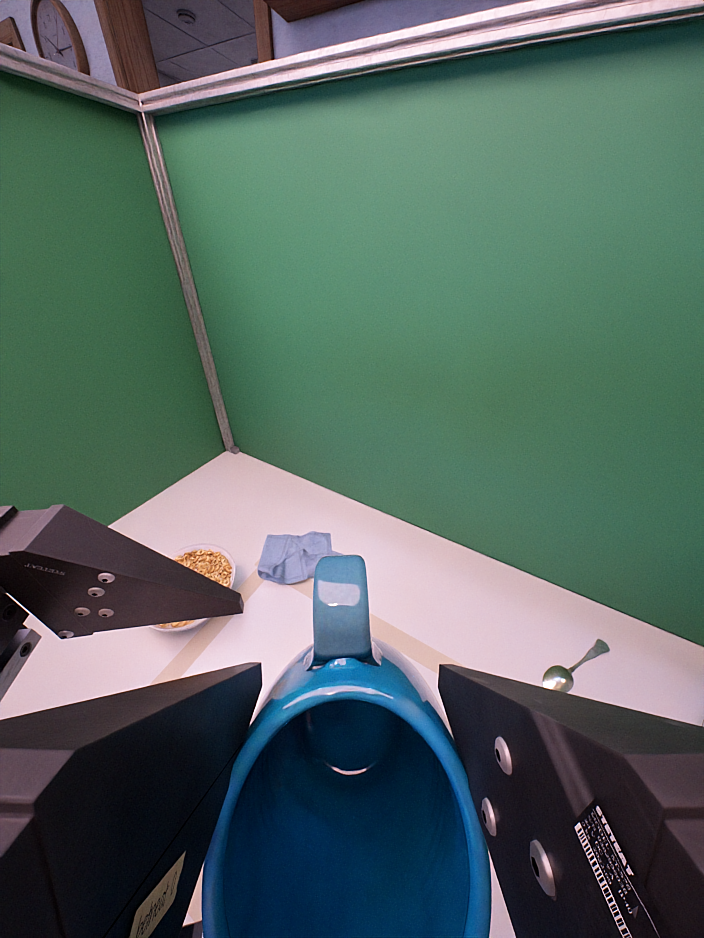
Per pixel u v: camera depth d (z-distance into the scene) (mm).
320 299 491
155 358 605
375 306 453
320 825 132
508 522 539
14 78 350
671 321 309
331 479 724
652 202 274
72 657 430
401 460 585
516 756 60
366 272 433
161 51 2680
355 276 444
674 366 325
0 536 114
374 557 592
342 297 471
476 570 578
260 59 914
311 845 123
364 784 151
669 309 305
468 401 459
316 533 625
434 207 356
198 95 399
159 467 690
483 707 75
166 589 134
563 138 280
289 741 152
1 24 1287
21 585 117
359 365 520
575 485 446
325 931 93
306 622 486
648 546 439
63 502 539
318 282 477
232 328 622
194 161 471
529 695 65
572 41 250
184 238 561
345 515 680
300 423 673
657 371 334
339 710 168
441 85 301
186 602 142
